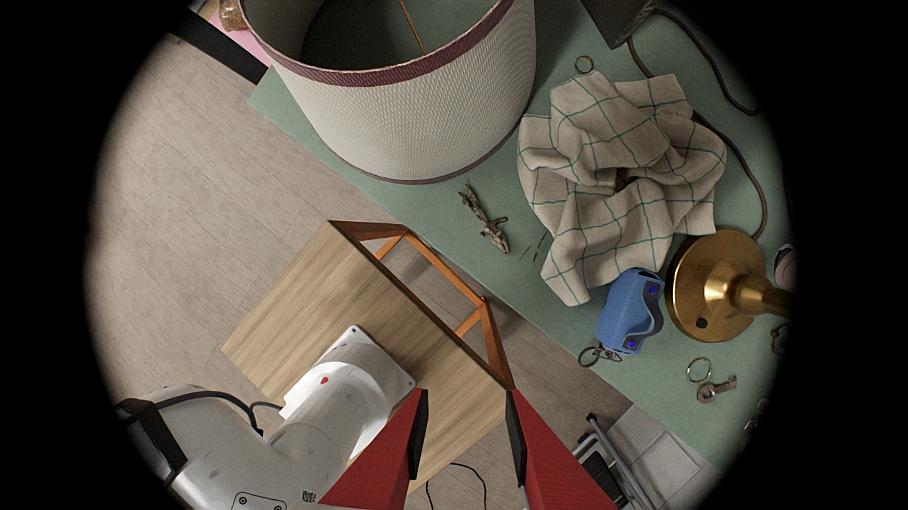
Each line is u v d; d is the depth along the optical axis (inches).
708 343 13.31
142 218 47.51
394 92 7.43
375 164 11.99
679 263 12.49
